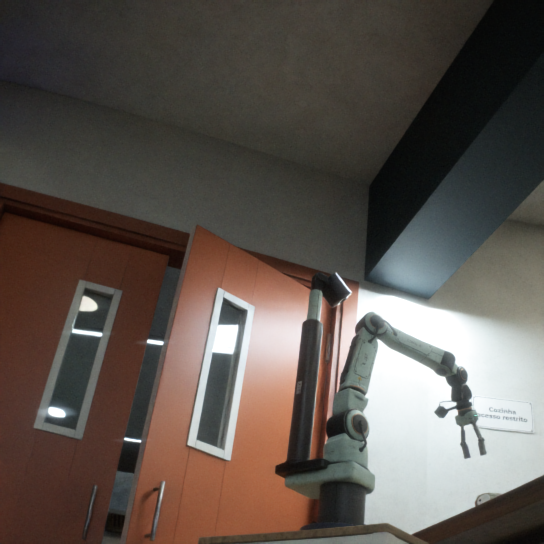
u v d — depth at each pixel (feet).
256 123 8.964
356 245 9.178
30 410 6.684
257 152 9.394
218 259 7.657
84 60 8.150
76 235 7.877
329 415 7.753
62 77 8.414
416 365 8.547
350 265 8.966
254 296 7.843
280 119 8.865
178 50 7.961
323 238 9.031
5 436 6.456
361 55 7.820
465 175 7.051
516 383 8.606
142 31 7.721
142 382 16.553
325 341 8.409
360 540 3.641
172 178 8.638
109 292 7.651
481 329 8.995
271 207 8.979
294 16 7.409
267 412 7.356
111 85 8.517
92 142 8.475
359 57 7.850
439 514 7.578
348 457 4.600
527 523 4.520
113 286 7.729
